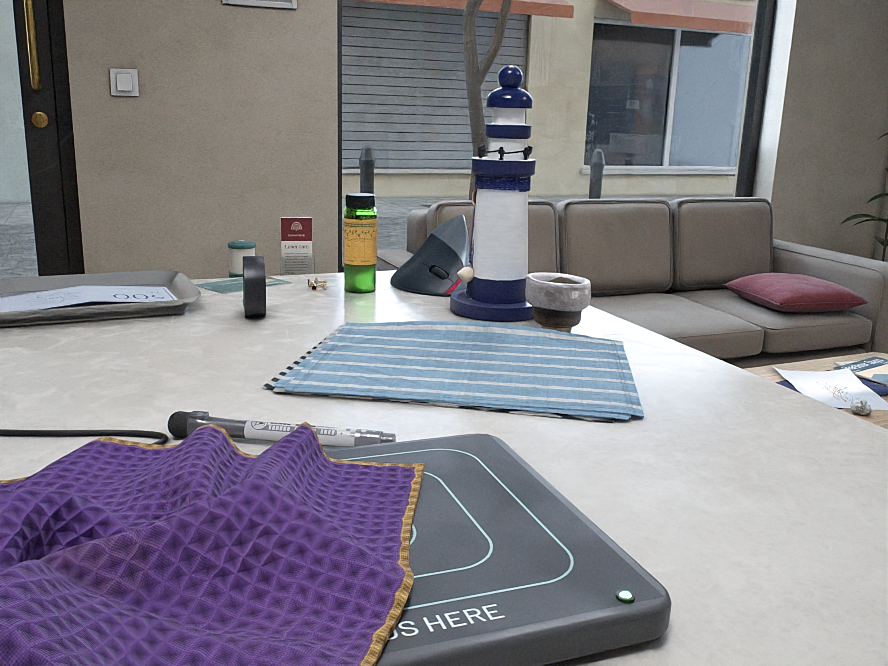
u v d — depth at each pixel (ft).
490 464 1.336
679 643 0.987
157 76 8.640
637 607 0.960
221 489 1.162
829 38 11.861
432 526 1.130
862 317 9.698
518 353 2.108
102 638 0.749
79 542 0.992
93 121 8.517
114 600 0.862
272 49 9.009
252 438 1.526
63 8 8.350
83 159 8.571
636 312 9.392
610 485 1.405
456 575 1.013
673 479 1.436
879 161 12.832
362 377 1.881
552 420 1.695
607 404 1.756
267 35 8.953
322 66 9.257
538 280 2.309
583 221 9.834
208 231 9.237
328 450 1.372
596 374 1.957
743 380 1.996
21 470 1.388
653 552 1.193
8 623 0.664
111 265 8.937
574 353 2.124
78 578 0.869
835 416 1.770
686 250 10.472
